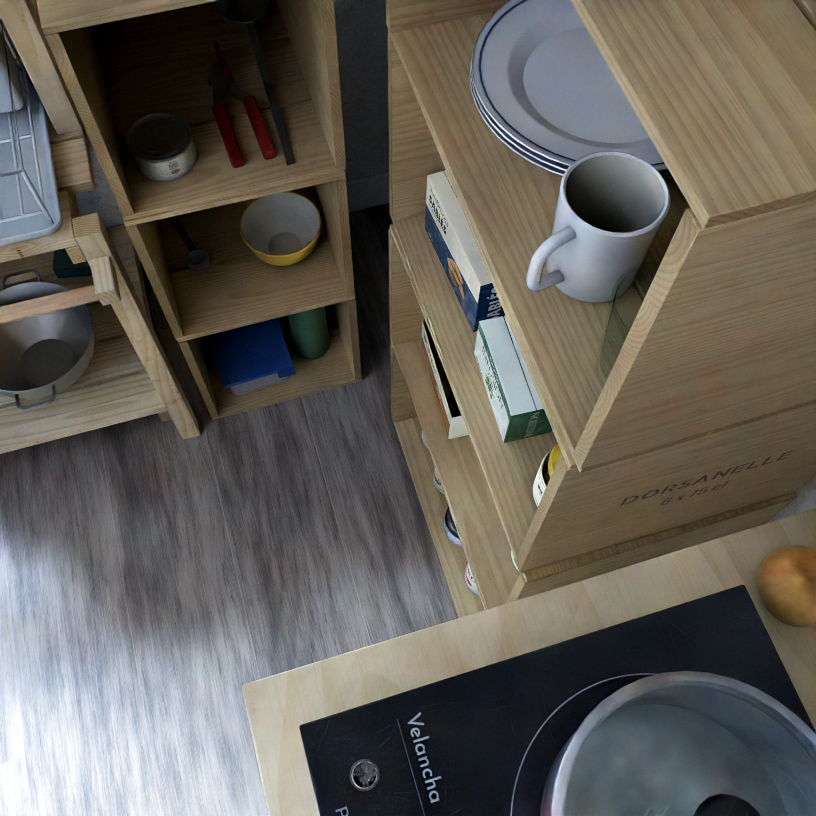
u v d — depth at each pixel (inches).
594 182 26.79
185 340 55.15
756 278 17.65
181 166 44.66
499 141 30.89
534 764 23.44
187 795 53.69
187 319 55.11
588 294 27.25
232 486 62.98
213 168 45.47
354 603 59.22
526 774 23.32
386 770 23.33
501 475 37.80
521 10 32.24
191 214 58.91
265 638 58.08
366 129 66.95
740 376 22.46
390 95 36.75
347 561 60.54
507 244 28.83
